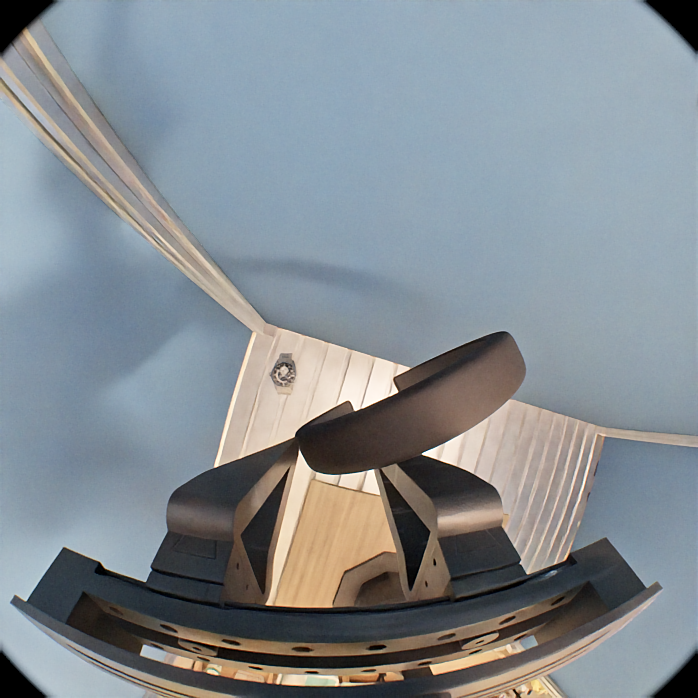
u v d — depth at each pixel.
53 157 0.064
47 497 0.098
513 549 0.055
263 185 0.109
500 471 0.506
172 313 0.217
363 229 0.126
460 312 0.188
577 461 0.535
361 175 0.091
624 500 0.416
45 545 0.090
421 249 0.128
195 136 0.082
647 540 0.313
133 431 0.193
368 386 0.498
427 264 0.140
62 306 0.101
